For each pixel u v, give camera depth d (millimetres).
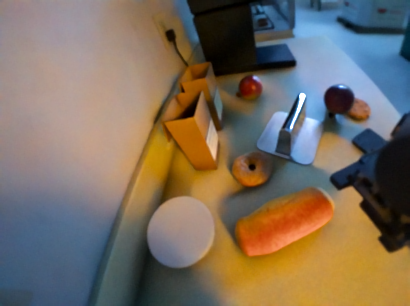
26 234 143
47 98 179
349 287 193
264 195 333
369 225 236
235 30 515
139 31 360
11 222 130
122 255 257
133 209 299
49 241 167
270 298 221
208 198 364
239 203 338
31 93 158
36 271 143
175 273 284
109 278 222
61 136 199
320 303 195
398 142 65
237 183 367
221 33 530
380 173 80
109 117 285
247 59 595
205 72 422
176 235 331
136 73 357
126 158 324
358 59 1925
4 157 131
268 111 476
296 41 729
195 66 411
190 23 692
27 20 138
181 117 360
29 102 157
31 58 153
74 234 203
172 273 285
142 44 374
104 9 254
